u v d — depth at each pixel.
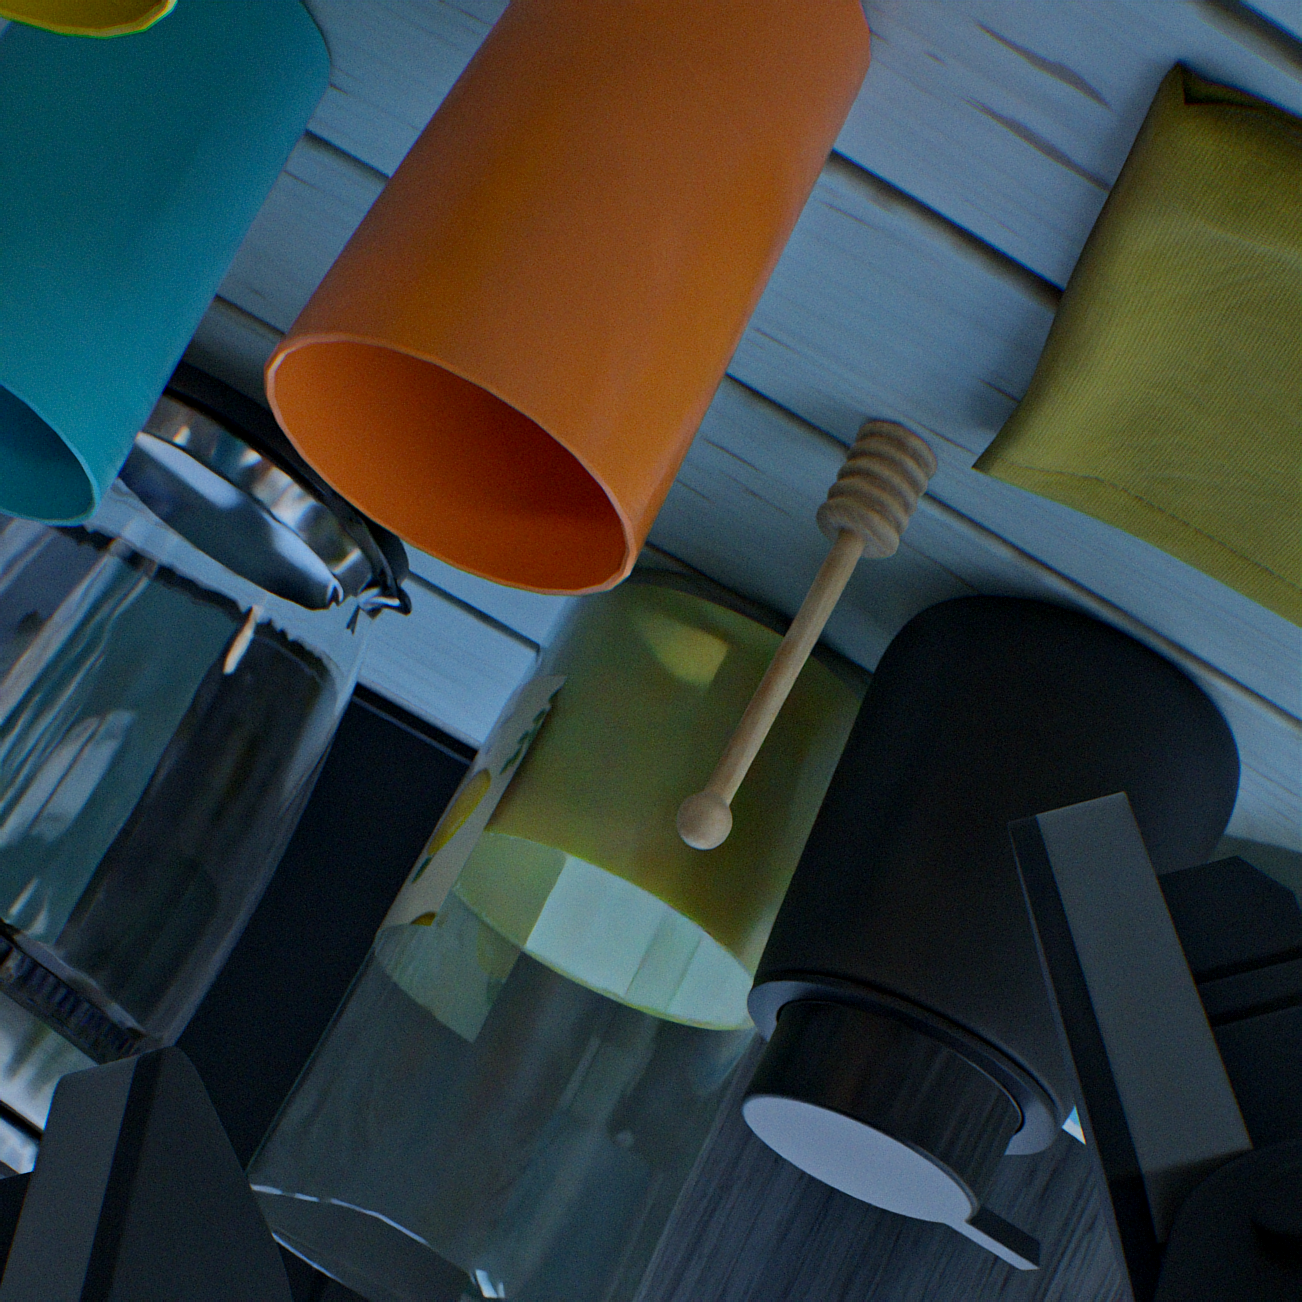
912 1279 2.208
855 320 0.585
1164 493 0.583
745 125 0.466
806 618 0.609
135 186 0.541
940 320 0.570
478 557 0.509
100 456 0.550
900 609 0.697
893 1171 0.654
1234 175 0.467
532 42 0.465
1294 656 0.628
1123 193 0.489
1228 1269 0.112
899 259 0.557
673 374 0.462
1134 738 0.641
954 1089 0.636
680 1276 3.099
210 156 0.553
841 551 0.614
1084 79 0.479
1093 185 0.506
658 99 0.458
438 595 0.824
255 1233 0.165
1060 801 0.636
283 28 0.561
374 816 2.180
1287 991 0.135
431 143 0.464
